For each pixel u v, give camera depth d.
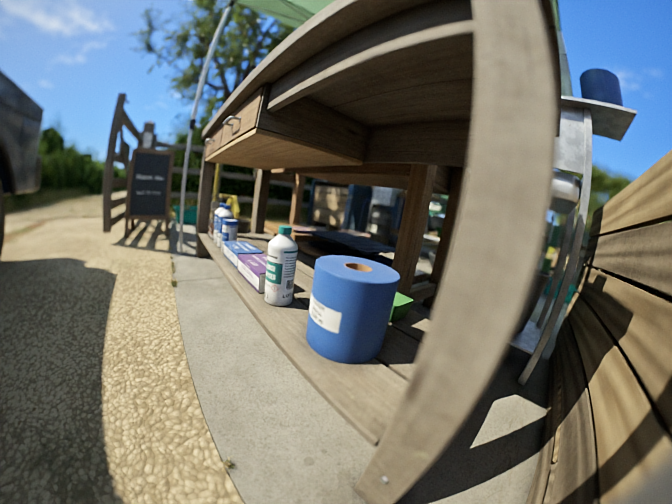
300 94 0.450
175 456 0.286
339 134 0.761
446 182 1.139
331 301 0.437
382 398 0.371
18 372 0.175
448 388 0.196
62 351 0.348
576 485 0.110
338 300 0.429
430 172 0.825
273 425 0.441
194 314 0.806
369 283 0.414
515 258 0.152
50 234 1.138
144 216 1.661
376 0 0.208
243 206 4.236
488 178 0.164
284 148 0.760
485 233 0.171
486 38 0.133
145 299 0.799
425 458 0.208
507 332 0.157
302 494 0.290
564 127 0.483
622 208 0.309
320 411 0.510
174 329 0.681
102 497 0.118
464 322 0.187
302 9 1.339
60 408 0.208
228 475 0.292
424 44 0.215
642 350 0.127
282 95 0.494
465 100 0.451
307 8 1.339
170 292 0.918
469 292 0.184
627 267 0.251
